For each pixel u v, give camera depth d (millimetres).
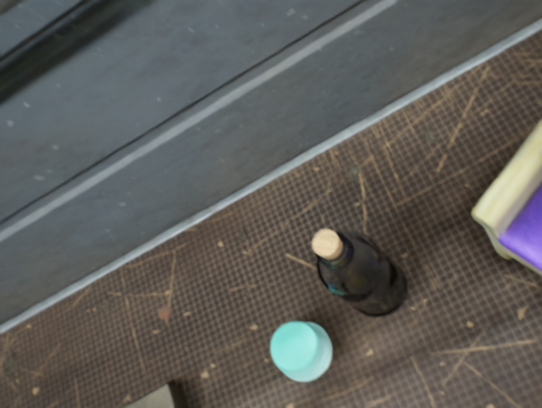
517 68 491
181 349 527
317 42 449
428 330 452
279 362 458
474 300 446
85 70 406
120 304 568
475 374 429
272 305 507
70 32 384
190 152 497
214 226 556
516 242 401
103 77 414
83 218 523
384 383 451
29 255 541
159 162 496
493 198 394
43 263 556
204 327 526
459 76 509
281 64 455
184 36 407
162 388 497
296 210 528
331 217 513
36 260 549
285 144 524
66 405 555
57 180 478
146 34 398
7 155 443
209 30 410
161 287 557
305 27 431
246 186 558
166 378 524
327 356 454
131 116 449
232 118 481
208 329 524
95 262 578
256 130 500
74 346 573
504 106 485
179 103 453
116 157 482
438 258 466
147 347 542
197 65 430
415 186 492
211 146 499
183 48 415
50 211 504
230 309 522
